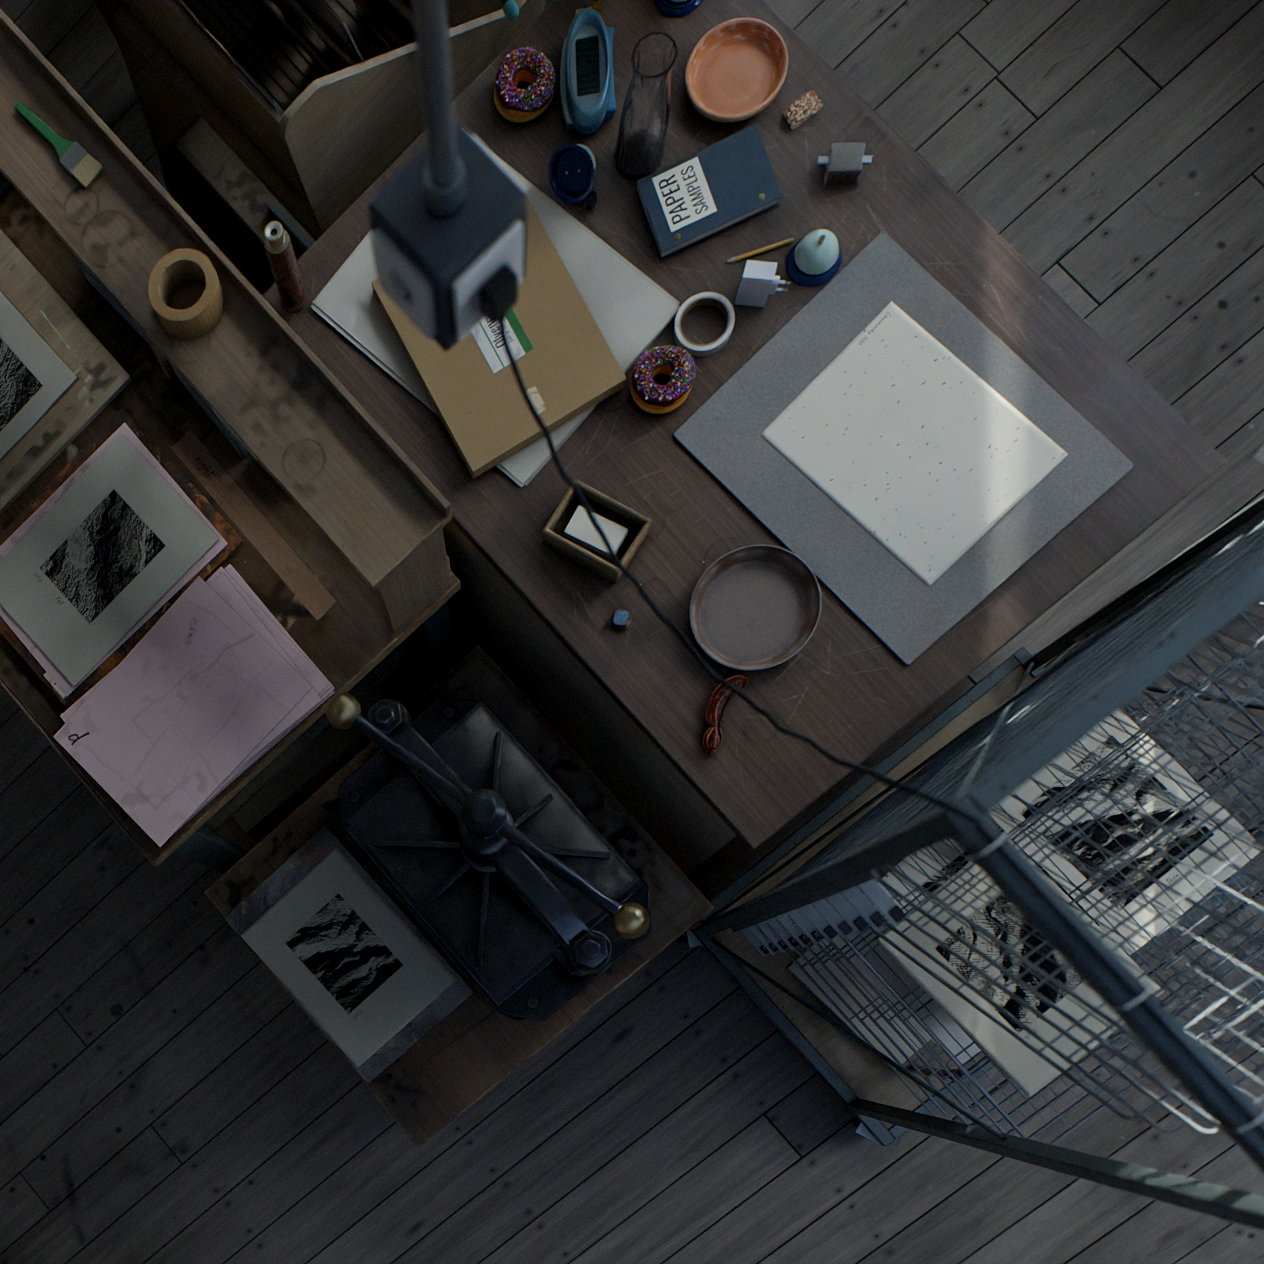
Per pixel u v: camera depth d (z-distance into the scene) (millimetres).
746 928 2365
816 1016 2585
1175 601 1603
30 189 1795
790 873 2584
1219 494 2506
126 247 1769
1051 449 1764
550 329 1876
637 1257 2814
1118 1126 2595
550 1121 2841
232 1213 3012
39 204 1793
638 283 1871
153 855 2080
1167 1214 2582
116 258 1772
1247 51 2463
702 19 1843
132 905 3032
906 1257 2693
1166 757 1972
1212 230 2489
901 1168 2688
